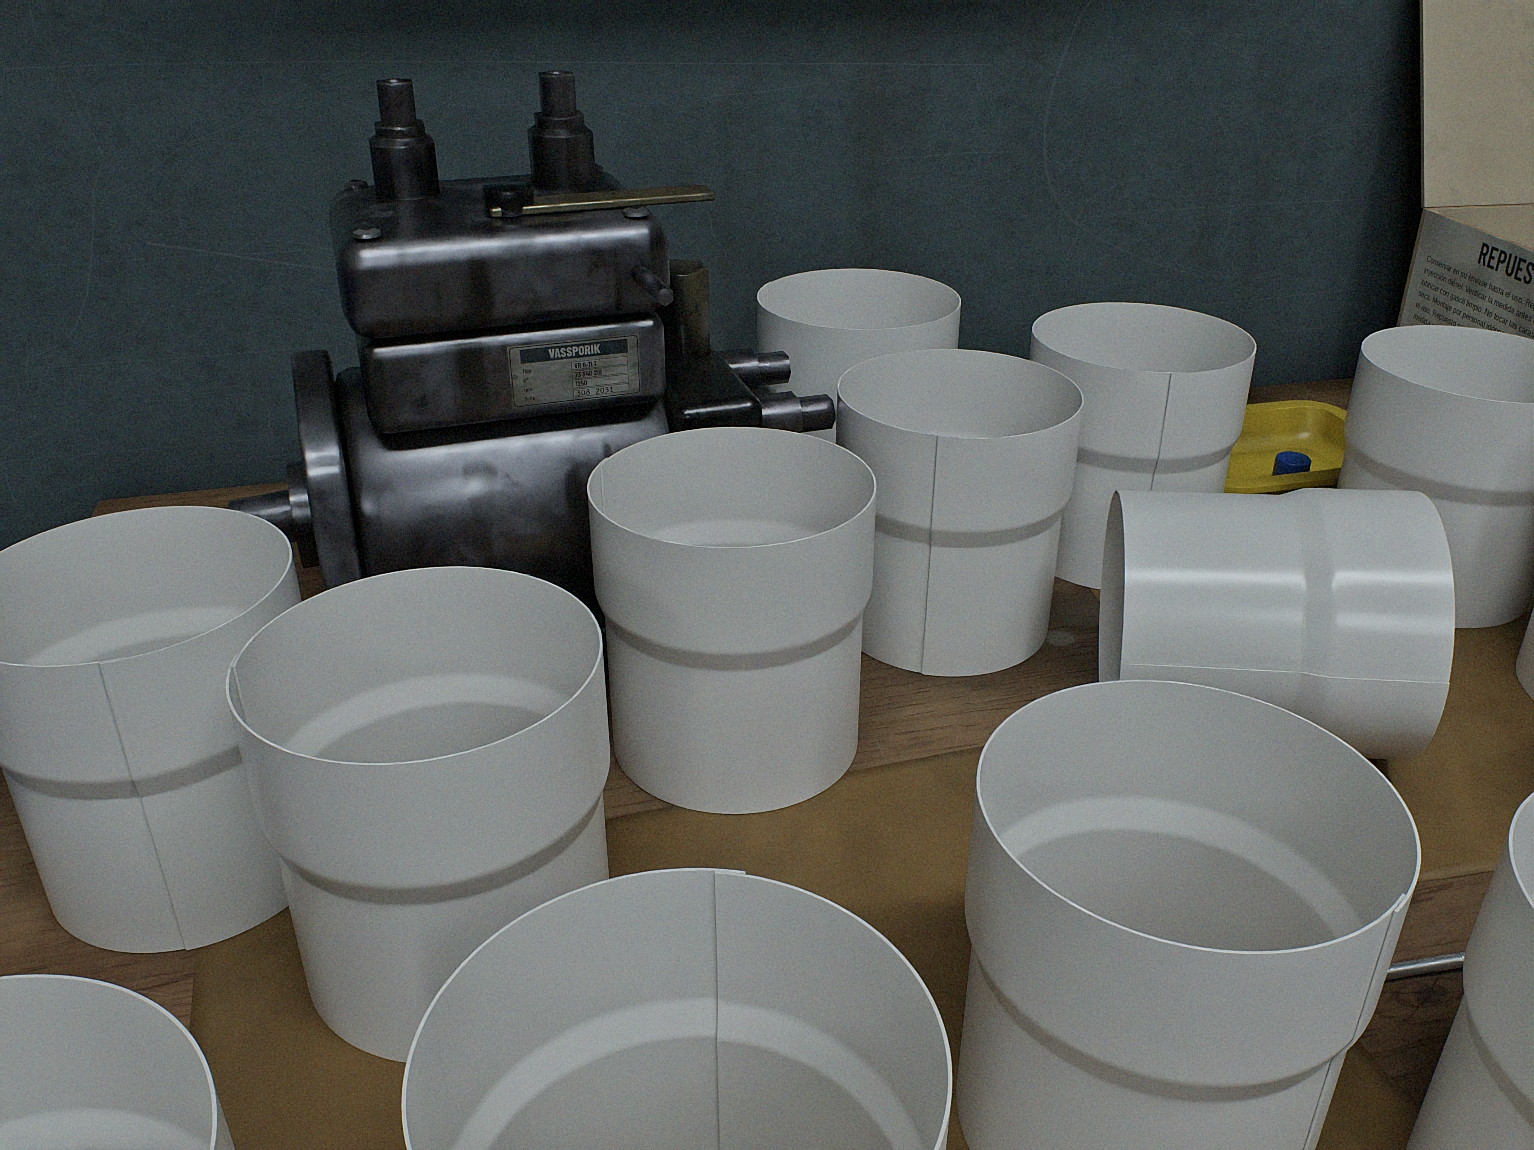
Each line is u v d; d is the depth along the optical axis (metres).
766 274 0.678
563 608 0.364
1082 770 0.334
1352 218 0.751
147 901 0.367
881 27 0.634
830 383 0.571
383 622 0.375
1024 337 0.733
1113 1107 0.274
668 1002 0.280
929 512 0.472
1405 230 0.763
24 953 0.376
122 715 0.335
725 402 0.481
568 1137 0.281
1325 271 0.763
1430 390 0.501
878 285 0.640
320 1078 0.339
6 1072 0.245
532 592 0.370
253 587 0.416
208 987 0.365
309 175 0.600
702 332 0.516
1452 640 0.404
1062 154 0.688
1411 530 0.417
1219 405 0.525
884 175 0.669
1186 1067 0.259
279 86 0.580
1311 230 0.748
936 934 0.386
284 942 0.381
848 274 0.639
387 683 0.384
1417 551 0.412
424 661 0.385
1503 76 0.690
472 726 0.395
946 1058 0.223
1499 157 0.695
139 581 0.414
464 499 0.454
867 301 0.645
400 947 0.323
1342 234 0.754
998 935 0.278
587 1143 0.286
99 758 0.340
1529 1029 0.255
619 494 0.450
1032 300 0.724
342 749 0.378
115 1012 0.237
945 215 0.688
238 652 0.350
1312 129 0.718
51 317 0.600
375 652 0.377
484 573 0.373
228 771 0.362
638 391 0.461
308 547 0.474
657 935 0.270
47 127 0.563
